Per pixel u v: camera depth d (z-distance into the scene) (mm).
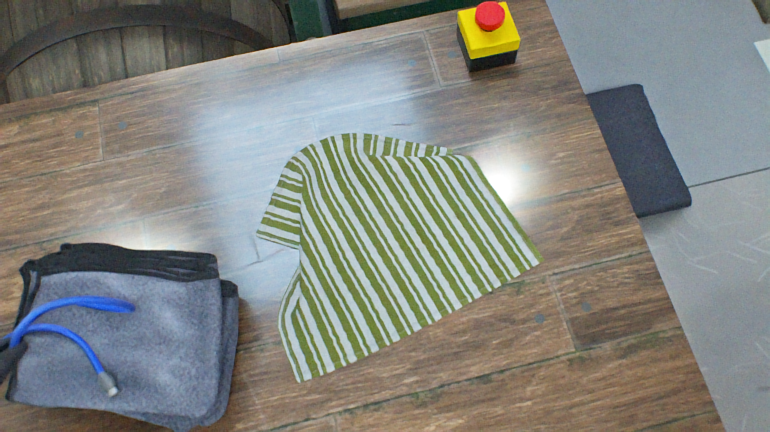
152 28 1317
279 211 956
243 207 961
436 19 1081
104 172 988
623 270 913
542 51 1053
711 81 2054
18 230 955
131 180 982
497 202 954
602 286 905
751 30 2123
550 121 1004
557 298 900
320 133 1005
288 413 850
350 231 941
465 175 967
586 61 2092
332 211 952
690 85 2051
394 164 955
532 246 928
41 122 1023
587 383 856
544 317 890
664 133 1989
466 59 1035
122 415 854
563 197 956
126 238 947
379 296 905
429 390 857
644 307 893
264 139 1003
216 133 1009
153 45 1308
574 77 1033
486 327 887
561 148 986
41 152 1003
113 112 1027
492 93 1025
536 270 916
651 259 918
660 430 833
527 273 914
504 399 851
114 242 945
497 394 854
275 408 853
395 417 846
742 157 1953
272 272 923
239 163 989
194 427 846
